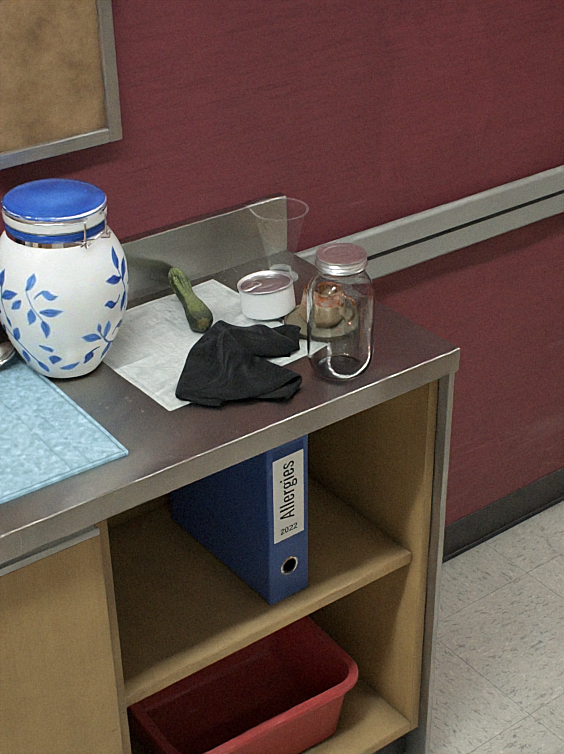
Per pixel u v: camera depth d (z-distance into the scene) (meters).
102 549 1.652
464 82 2.280
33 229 1.654
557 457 2.976
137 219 1.974
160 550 2.119
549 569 2.837
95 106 1.829
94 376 1.801
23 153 1.782
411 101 2.221
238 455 1.670
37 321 1.695
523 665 2.578
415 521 2.068
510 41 2.308
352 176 2.210
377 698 2.340
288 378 1.758
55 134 1.809
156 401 1.741
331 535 2.148
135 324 1.931
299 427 1.719
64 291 1.675
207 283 2.048
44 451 1.631
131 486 1.578
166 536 2.151
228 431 1.674
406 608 2.175
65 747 1.735
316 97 2.089
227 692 2.354
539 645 2.628
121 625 1.961
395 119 2.216
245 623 1.962
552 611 2.717
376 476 2.120
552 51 2.386
